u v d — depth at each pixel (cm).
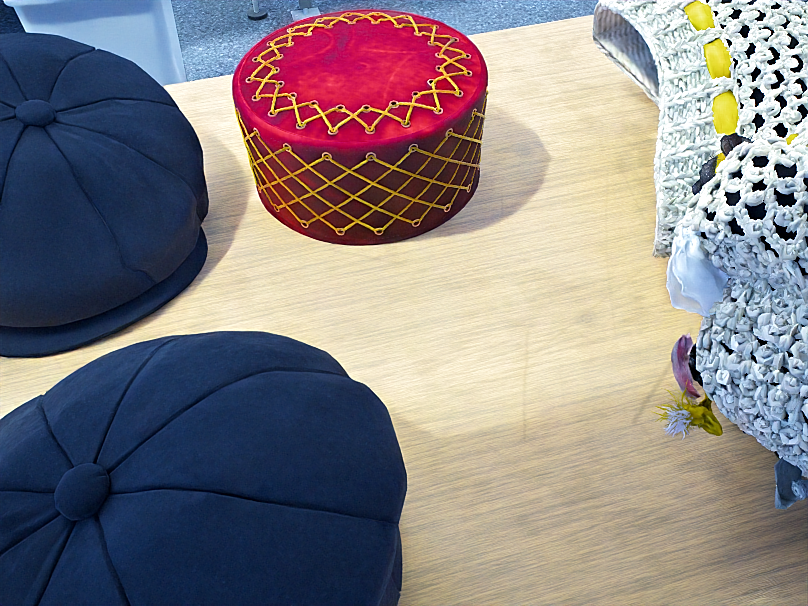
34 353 52.3
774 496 44.5
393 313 54.4
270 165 56.3
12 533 34.3
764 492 44.7
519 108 70.4
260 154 56.5
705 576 41.5
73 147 52.8
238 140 68.3
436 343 52.6
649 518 43.8
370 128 53.1
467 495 45.0
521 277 56.4
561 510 44.3
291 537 31.7
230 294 56.0
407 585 41.6
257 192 63.5
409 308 54.7
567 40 78.0
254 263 58.1
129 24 193.7
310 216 57.9
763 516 43.7
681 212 51.5
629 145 66.4
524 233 59.5
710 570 41.7
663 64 54.3
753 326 39.8
